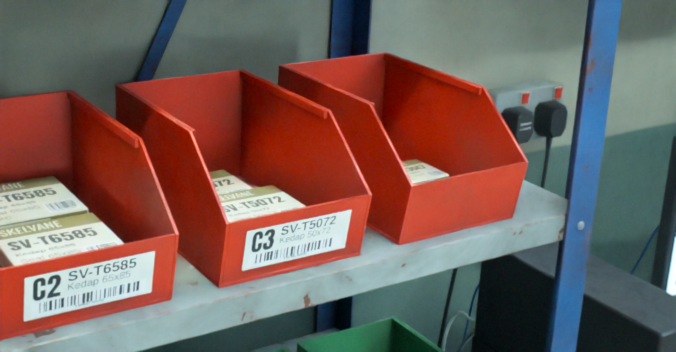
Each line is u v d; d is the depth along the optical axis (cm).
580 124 102.3
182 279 88.7
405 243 97.1
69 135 101.0
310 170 99.7
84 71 122.4
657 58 177.3
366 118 98.8
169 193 93.8
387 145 96.4
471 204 99.7
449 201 97.7
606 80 102.6
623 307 121.2
